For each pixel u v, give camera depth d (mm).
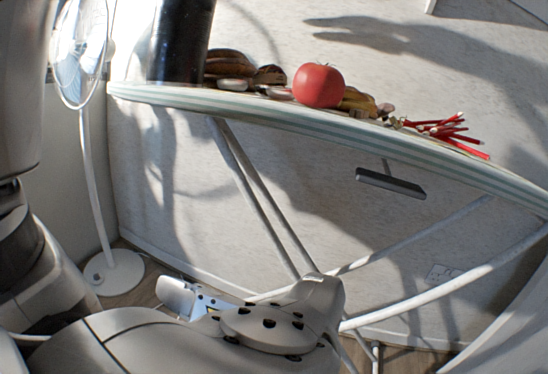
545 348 351
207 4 263
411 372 656
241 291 913
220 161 735
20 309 71
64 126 640
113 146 885
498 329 445
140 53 683
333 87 228
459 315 667
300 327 65
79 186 781
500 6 321
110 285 778
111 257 835
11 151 61
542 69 331
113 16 652
